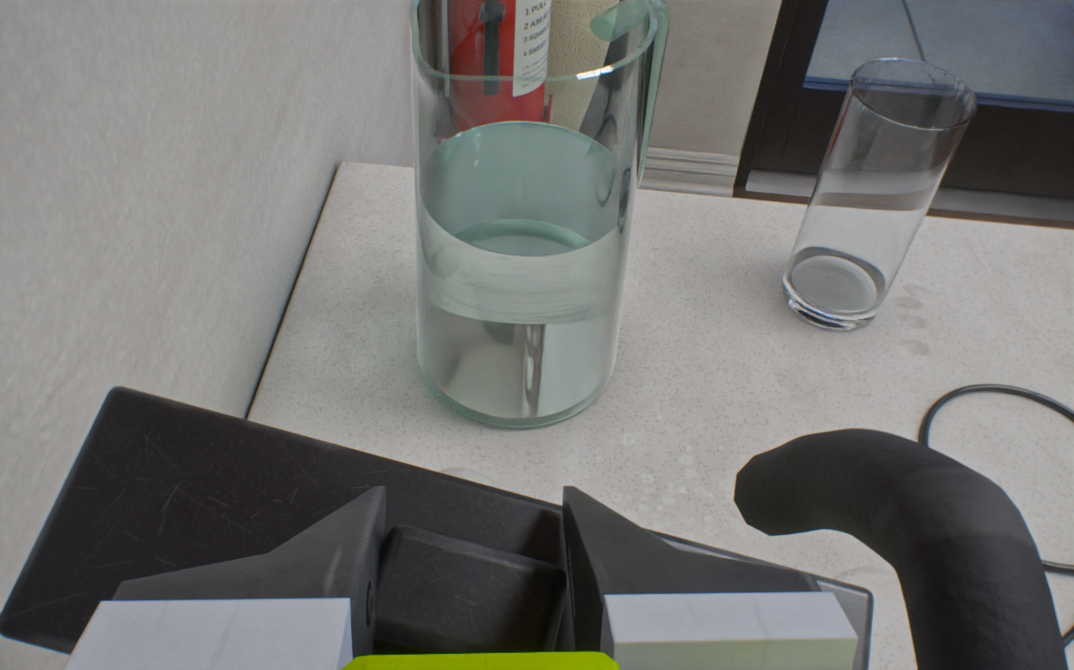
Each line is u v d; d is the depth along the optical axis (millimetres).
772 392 535
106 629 137
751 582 157
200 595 148
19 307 287
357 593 154
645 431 512
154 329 384
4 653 297
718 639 140
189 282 416
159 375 394
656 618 144
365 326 552
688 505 483
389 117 822
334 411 510
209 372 451
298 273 586
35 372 299
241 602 143
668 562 164
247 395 510
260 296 516
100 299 337
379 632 186
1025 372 556
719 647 140
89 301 329
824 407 530
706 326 567
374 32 732
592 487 487
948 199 2084
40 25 283
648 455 502
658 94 1908
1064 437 525
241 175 468
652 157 2016
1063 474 509
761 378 542
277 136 518
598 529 181
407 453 495
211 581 152
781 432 517
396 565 191
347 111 670
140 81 351
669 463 499
